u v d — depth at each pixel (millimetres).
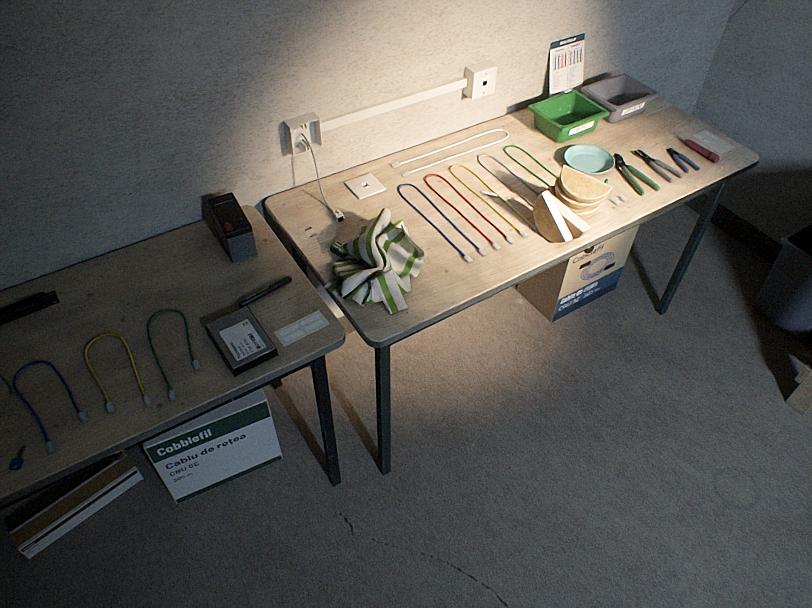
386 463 1905
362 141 1780
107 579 1715
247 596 1696
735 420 2120
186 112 1432
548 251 1585
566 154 1849
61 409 1232
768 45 2309
